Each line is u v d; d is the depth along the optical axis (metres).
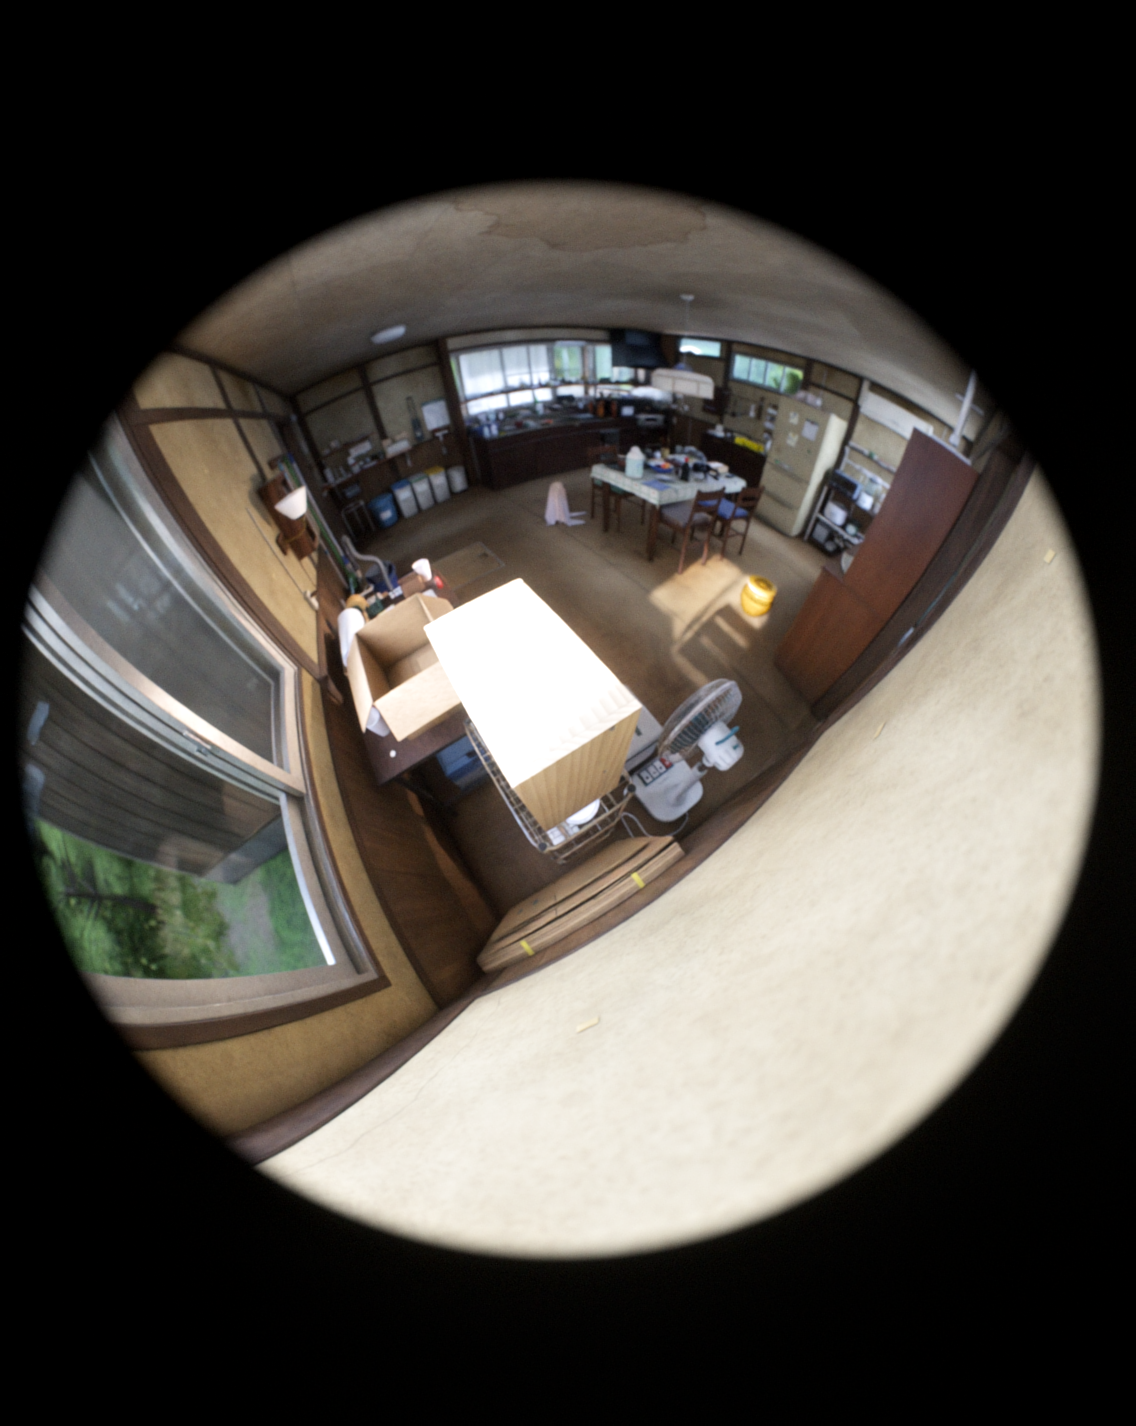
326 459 2.410
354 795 0.854
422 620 1.182
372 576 2.398
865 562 0.978
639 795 1.633
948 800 0.093
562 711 0.490
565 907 0.912
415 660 1.253
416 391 2.319
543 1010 0.299
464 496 3.670
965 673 0.138
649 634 2.184
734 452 2.855
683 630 2.188
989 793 0.057
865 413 1.125
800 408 1.535
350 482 2.891
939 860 0.073
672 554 2.647
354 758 0.999
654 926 0.426
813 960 0.108
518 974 0.615
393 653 1.209
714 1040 0.101
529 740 0.471
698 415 3.104
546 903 1.046
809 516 2.684
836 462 1.975
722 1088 0.061
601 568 2.568
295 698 0.761
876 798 0.198
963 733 0.108
